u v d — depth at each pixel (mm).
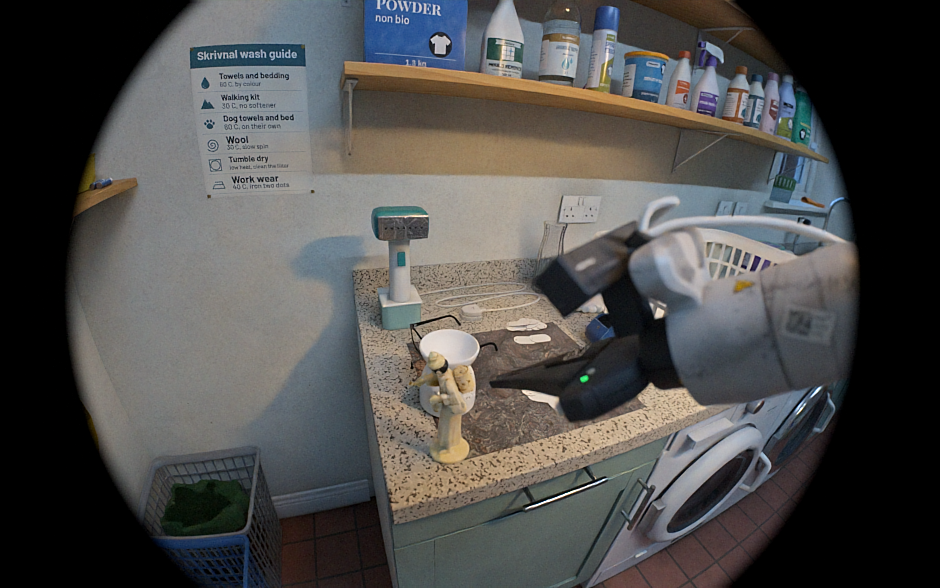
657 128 1041
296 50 661
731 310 168
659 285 174
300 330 930
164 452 935
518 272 1075
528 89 617
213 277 795
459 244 983
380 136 795
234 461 998
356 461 1208
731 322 166
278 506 1160
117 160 616
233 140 692
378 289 810
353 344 1004
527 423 547
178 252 743
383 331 771
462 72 568
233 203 746
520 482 472
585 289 187
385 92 758
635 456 675
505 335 783
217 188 720
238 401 954
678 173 1148
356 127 769
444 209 924
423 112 804
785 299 148
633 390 208
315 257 863
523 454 492
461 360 558
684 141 1099
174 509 816
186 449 958
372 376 630
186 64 597
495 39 644
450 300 930
